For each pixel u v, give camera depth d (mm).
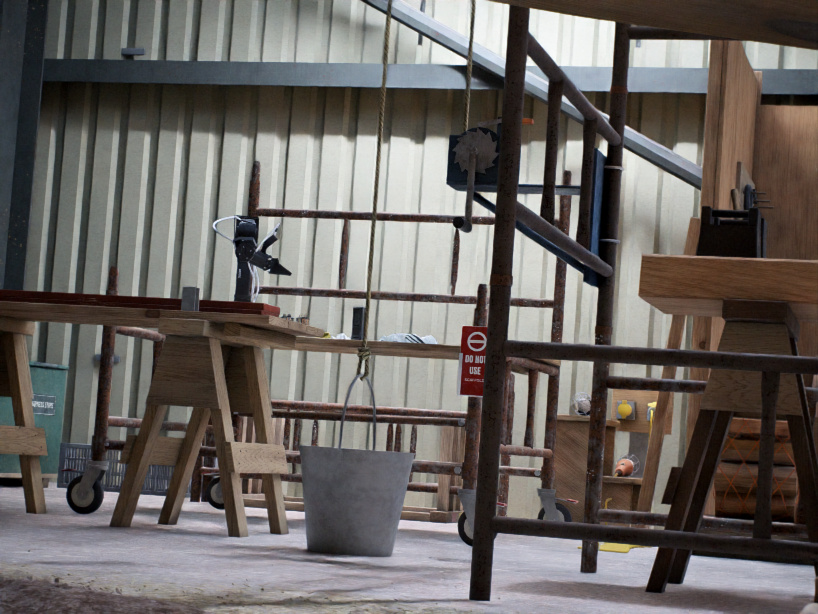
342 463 4765
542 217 4067
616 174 4851
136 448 5369
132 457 5370
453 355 6592
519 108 3678
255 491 8027
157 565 3930
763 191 8010
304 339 6535
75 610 2149
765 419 3500
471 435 5676
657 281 4249
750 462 6418
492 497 3621
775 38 1250
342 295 7116
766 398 3506
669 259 4256
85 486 5991
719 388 4187
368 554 4792
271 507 5614
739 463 6314
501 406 3640
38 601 2174
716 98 6917
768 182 8008
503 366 3643
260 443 5642
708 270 4224
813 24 1189
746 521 4692
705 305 4363
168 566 3923
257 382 5662
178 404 5330
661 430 6862
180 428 6621
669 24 1272
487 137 4815
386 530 4817
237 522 5268
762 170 8019
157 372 5356
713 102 6918
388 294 7066
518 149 3676
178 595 3232
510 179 3664
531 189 4827
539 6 1302
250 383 5667
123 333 6126
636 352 3571
